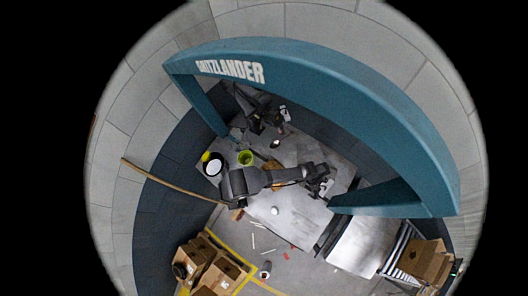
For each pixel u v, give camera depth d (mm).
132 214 357
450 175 63
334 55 94
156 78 211
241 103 600
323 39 221
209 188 1179
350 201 437
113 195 188
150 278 493
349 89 90
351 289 1225
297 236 677
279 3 103
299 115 697
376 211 288
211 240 1408
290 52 93
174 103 406
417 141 76
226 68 139
